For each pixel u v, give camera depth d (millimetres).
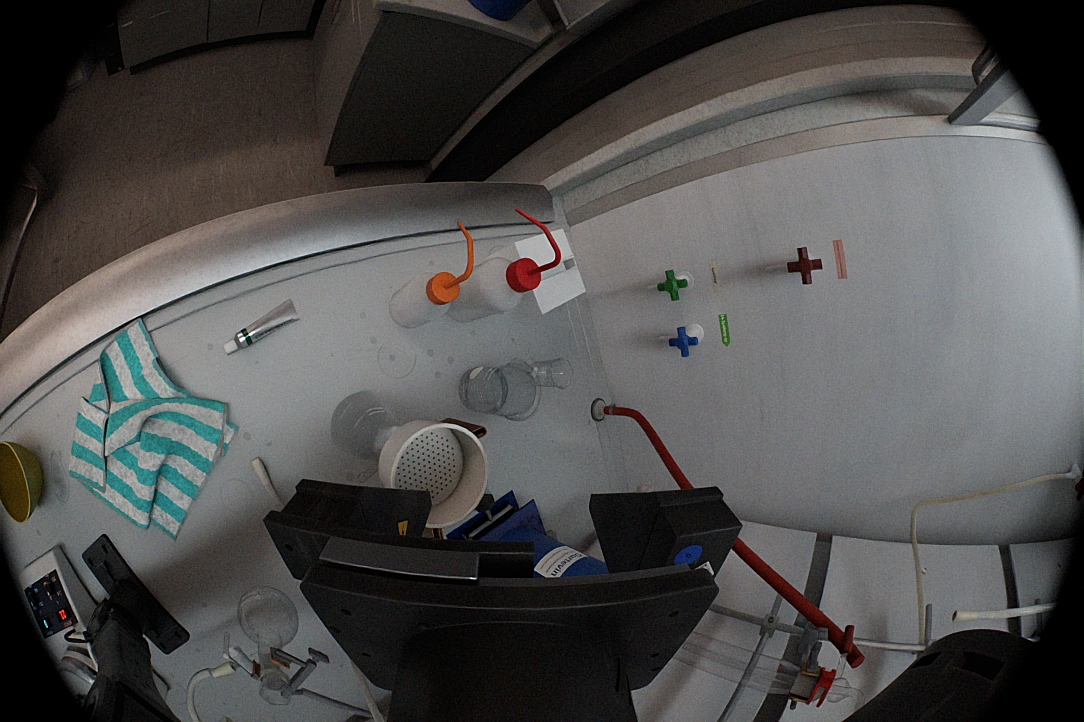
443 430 253
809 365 428
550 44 666
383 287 426
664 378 654
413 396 461
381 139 950
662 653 72
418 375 466
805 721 166
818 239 351
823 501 459
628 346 692
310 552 70
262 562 295
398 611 56
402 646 62
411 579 63
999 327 140
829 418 422
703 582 62
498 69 753
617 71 544
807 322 410
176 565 204
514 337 587
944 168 143
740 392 540
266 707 226
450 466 256
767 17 280
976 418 197
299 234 322
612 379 758
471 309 447
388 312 433
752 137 354
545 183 612
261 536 300
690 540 83
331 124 772
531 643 54
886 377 328
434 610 56
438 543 72
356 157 998
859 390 370
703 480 663
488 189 515
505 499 568
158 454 200
